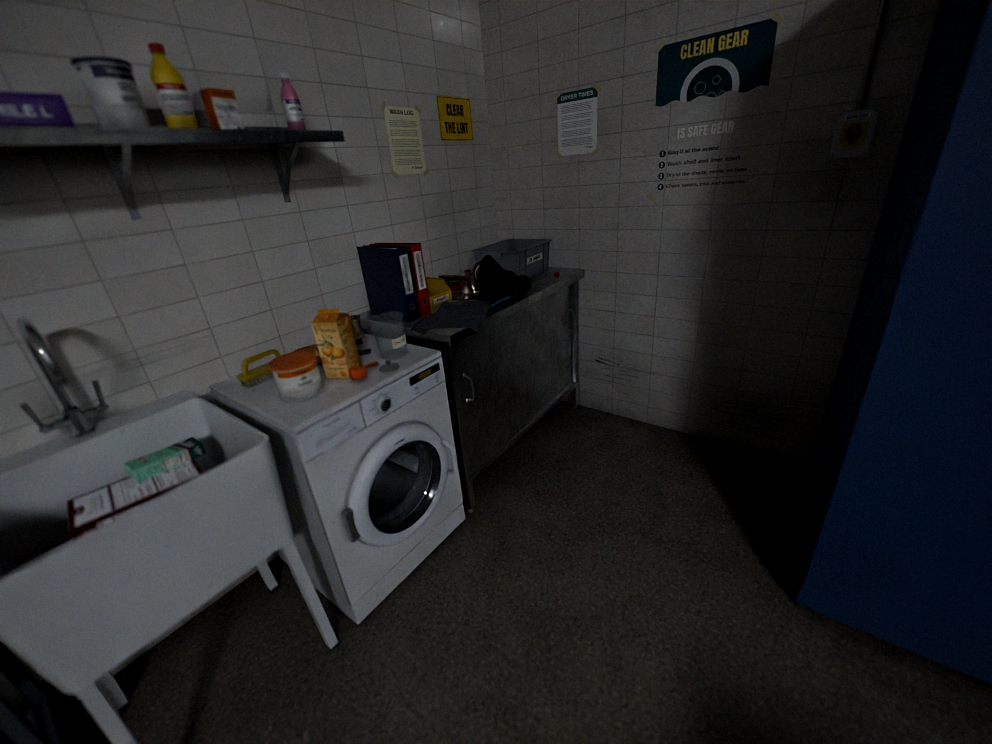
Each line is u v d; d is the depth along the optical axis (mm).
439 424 1664
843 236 1683
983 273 870
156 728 1288
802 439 2059
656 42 1802
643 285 2234
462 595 1606
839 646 1332
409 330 1714
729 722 1180
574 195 2269
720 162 1830
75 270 1184
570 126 2143
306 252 1702
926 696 1195
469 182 2373
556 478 2160
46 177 1109
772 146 1706
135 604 938
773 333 1959
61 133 939
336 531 1357
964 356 934
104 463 1216
